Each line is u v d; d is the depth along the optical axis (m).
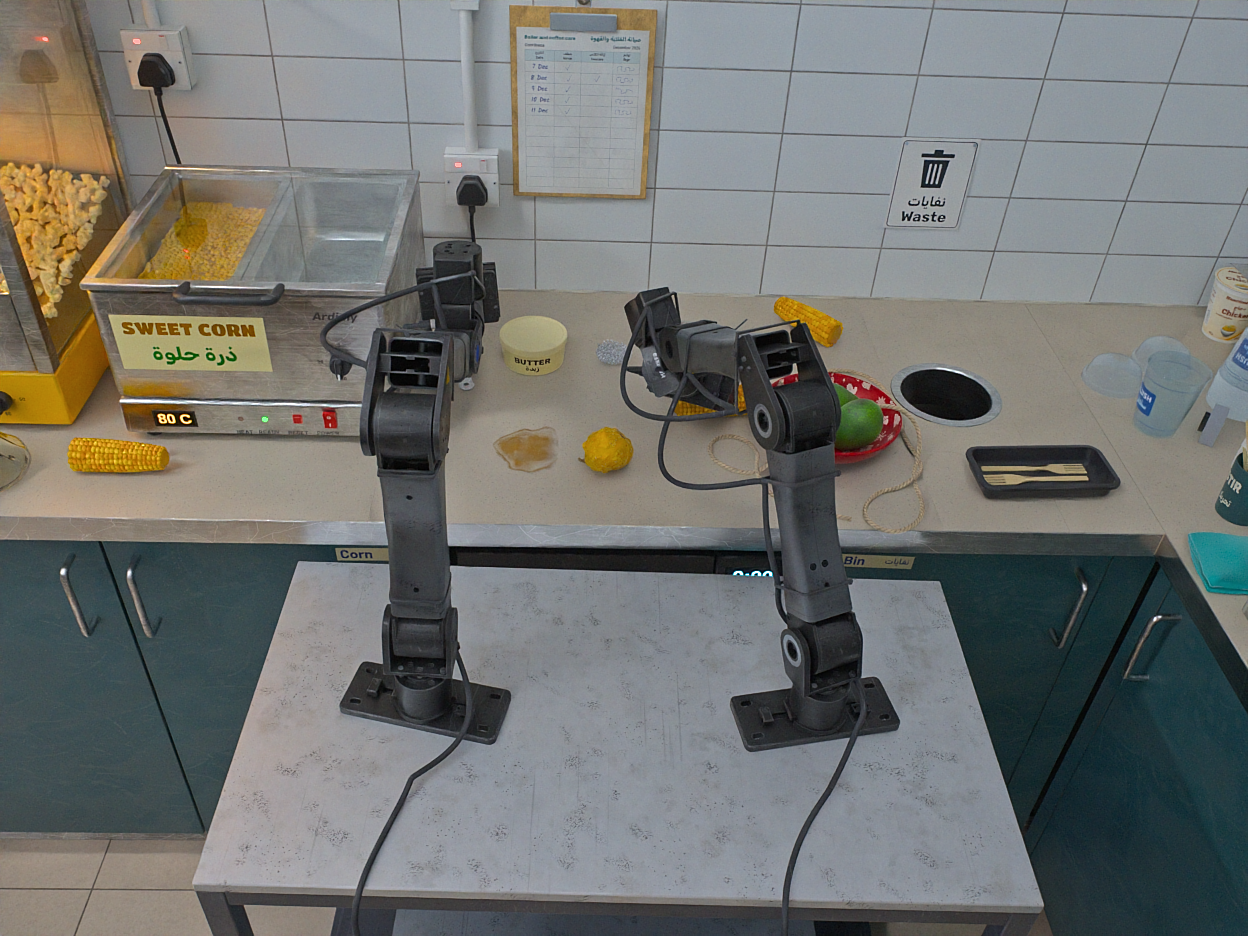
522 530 1.433
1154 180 1.790
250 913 1.928
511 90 1.667
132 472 1.482
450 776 1.189
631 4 1.600
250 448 1.532
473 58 1.629
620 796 1.177
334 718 1.244
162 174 1.625
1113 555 1.480
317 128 1.712
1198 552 1.409
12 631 1.589
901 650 1.356
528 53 1.631
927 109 1.708
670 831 1.145
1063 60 1.662
